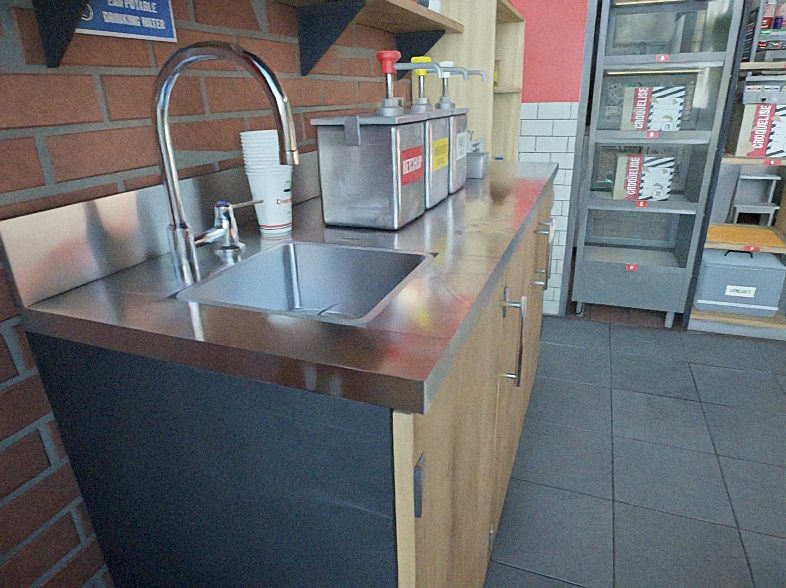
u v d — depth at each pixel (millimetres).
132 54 735
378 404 454
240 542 618
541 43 2269
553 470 1611
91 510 737
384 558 528
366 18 1300
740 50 2010
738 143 2199
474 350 692
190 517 640
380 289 819
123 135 740
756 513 1411
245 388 512
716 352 2288
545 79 2317
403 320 543
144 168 785
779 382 2035
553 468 1619
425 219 979
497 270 720
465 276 667
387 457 473
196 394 545
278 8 1051
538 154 2449
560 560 1296
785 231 2391
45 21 595
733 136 2278
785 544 1307
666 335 2463
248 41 973
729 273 2385
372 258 804
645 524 1393
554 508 1462
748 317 2394
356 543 536
